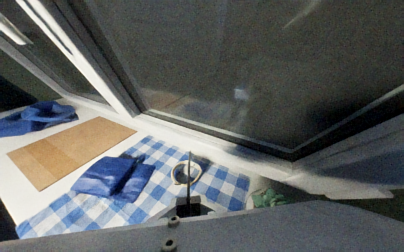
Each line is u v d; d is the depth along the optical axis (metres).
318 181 0.170
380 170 0.112
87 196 0.234
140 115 0.339
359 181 0.135
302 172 0.177
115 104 0.295
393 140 0.095
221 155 0.252
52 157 0.306
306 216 0.058
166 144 0.353
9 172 0.274
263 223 0.055
